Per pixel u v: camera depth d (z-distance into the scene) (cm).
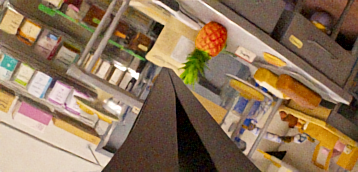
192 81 169.9
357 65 339.1
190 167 10.5
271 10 160.9
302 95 182.5
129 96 188.8
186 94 12.0
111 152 409.3
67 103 342.3
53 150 388.9
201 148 10.1
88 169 404.3
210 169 9.5
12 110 346.3
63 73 372.6
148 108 10.6
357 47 184.3
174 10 164.2
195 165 10.2
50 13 169.3
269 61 173.6
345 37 395.5
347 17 343.8
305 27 168.0
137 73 349.1
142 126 9.7
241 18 155.7
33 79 326.3
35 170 386.2
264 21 160.7
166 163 8.8
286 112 393.2
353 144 349.8
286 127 477.5
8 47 358.0
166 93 11.6
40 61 363.6
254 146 219.6
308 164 429.8
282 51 164.7
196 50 170.9
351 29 365.2
